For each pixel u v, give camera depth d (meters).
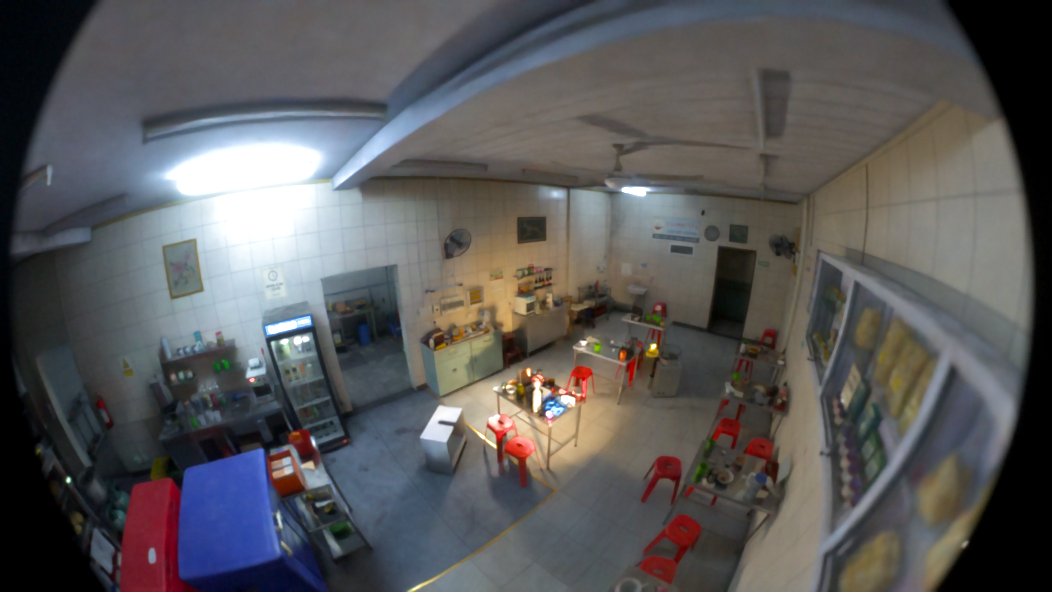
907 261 0.495
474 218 4.659
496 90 0.831
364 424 3.502
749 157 1.839
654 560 1.372
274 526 0.966
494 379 4.848
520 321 5.485
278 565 0.750
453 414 3.130
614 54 0.562
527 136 2.001
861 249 1.062
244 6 0.238
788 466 1.498
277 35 0.409
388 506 2.272
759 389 2.763
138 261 1.289
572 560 1.784
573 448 3.230
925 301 0.322
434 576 1.589
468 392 4.459
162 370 1.581
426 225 4.085
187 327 1.884
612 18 0.477
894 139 0.467
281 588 0.725
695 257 6.229
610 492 2.516
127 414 1.021
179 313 1.794
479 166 3.176
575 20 0.542
